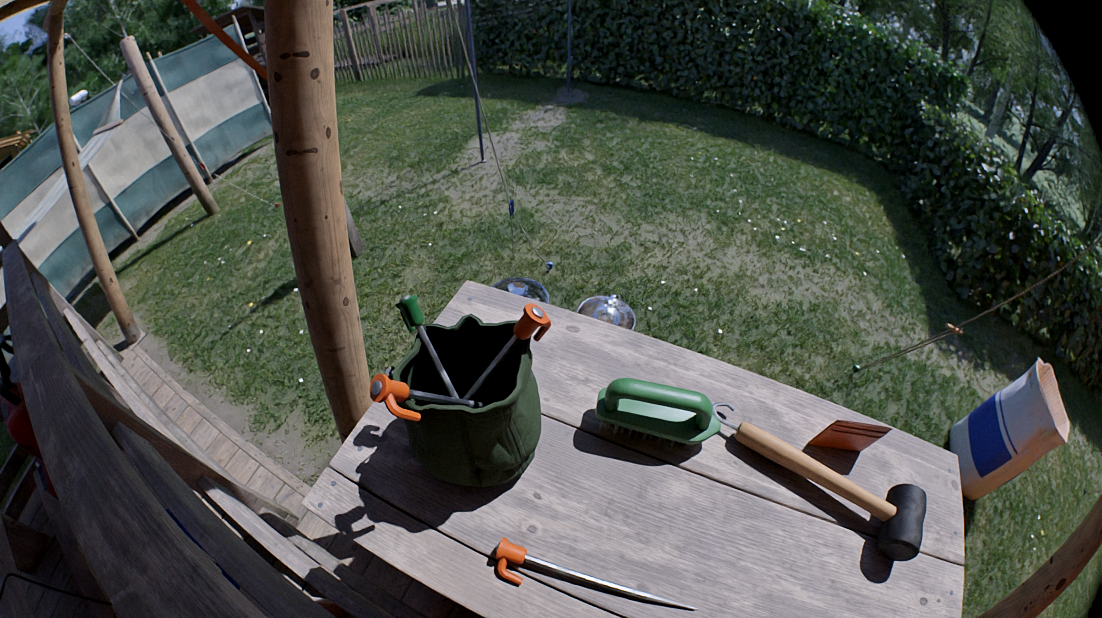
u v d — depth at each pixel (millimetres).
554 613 362
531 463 466
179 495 469
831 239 1893
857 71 2200
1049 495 754
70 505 250
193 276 2065
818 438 426
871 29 1841
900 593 307
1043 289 1075
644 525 410
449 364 481
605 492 437
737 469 438
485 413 328
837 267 1749
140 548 232
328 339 620
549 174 2369
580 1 2971
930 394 1236
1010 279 1200
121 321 1634
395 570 1065
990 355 1297
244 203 2569
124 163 2194
